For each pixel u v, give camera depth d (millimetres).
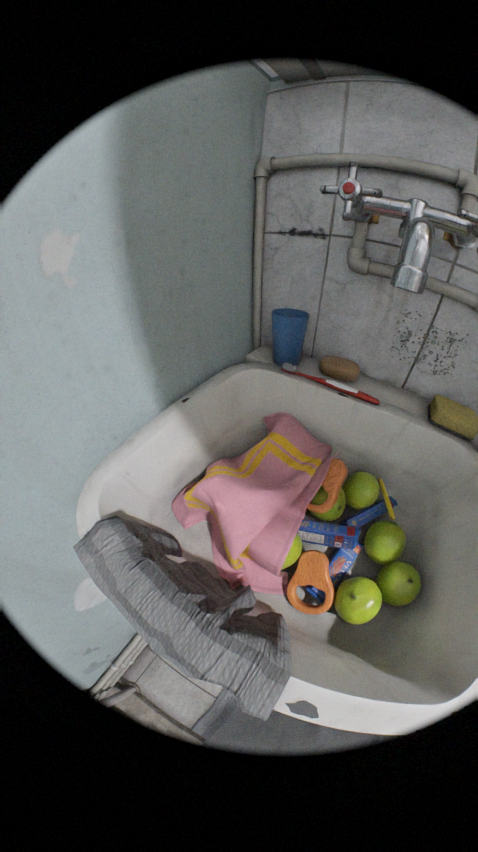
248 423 423
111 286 154
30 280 78
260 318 410
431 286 226
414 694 51
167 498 264
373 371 375
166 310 233
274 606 206
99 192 87
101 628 205
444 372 302
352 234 249
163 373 270
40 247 72
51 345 120
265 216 283
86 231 101
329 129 145
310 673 79
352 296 312
